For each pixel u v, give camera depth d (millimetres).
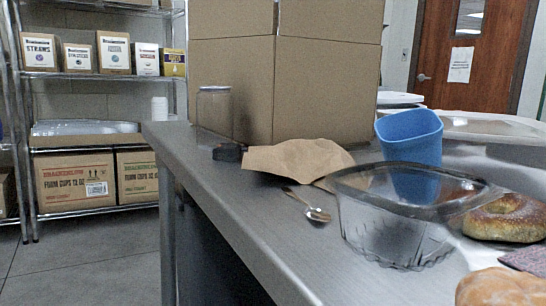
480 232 356
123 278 1897
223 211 420
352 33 700
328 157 541
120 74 2293
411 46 3391
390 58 3625
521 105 2586
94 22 2504
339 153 544
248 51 672
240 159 629
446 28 3067
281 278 298
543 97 2398
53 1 2260
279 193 467
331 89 700
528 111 2549
